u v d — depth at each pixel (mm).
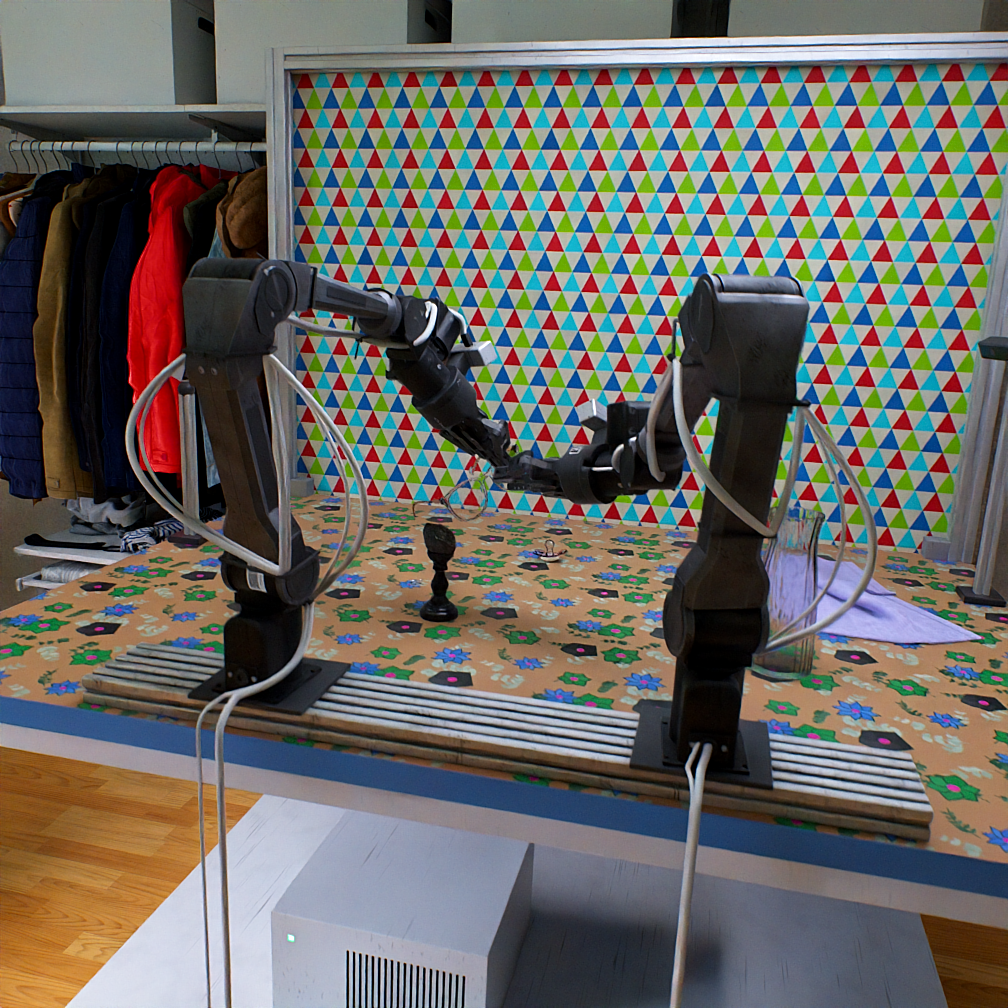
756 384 743
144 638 1170
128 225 2157
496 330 1820
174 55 2211
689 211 1684
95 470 2306
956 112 1546
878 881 812
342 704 954
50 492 2336
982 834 811
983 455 1617
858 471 1712
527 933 1644
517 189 1750
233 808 2399
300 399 1956
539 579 1473
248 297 813
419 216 1807
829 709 1046
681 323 828
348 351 1906
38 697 997
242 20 2144
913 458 1684
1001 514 1416
